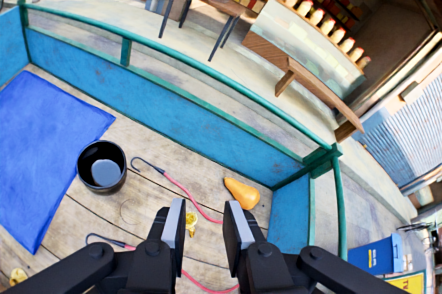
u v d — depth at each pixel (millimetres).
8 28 189
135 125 503
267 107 369
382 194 2341
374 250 930
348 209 1802
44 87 384
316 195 1634
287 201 503
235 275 64
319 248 54
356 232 1673
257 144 466
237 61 2015
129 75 384
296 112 2001
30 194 253
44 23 1138
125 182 411
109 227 337
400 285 605
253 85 1856
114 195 381
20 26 237
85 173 346
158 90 405
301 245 362
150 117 487
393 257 732
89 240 298
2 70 252
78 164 298
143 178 439
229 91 1731
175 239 57
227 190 535
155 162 477
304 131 390
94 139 413
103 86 430
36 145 312
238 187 506
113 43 1474
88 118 430
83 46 336
